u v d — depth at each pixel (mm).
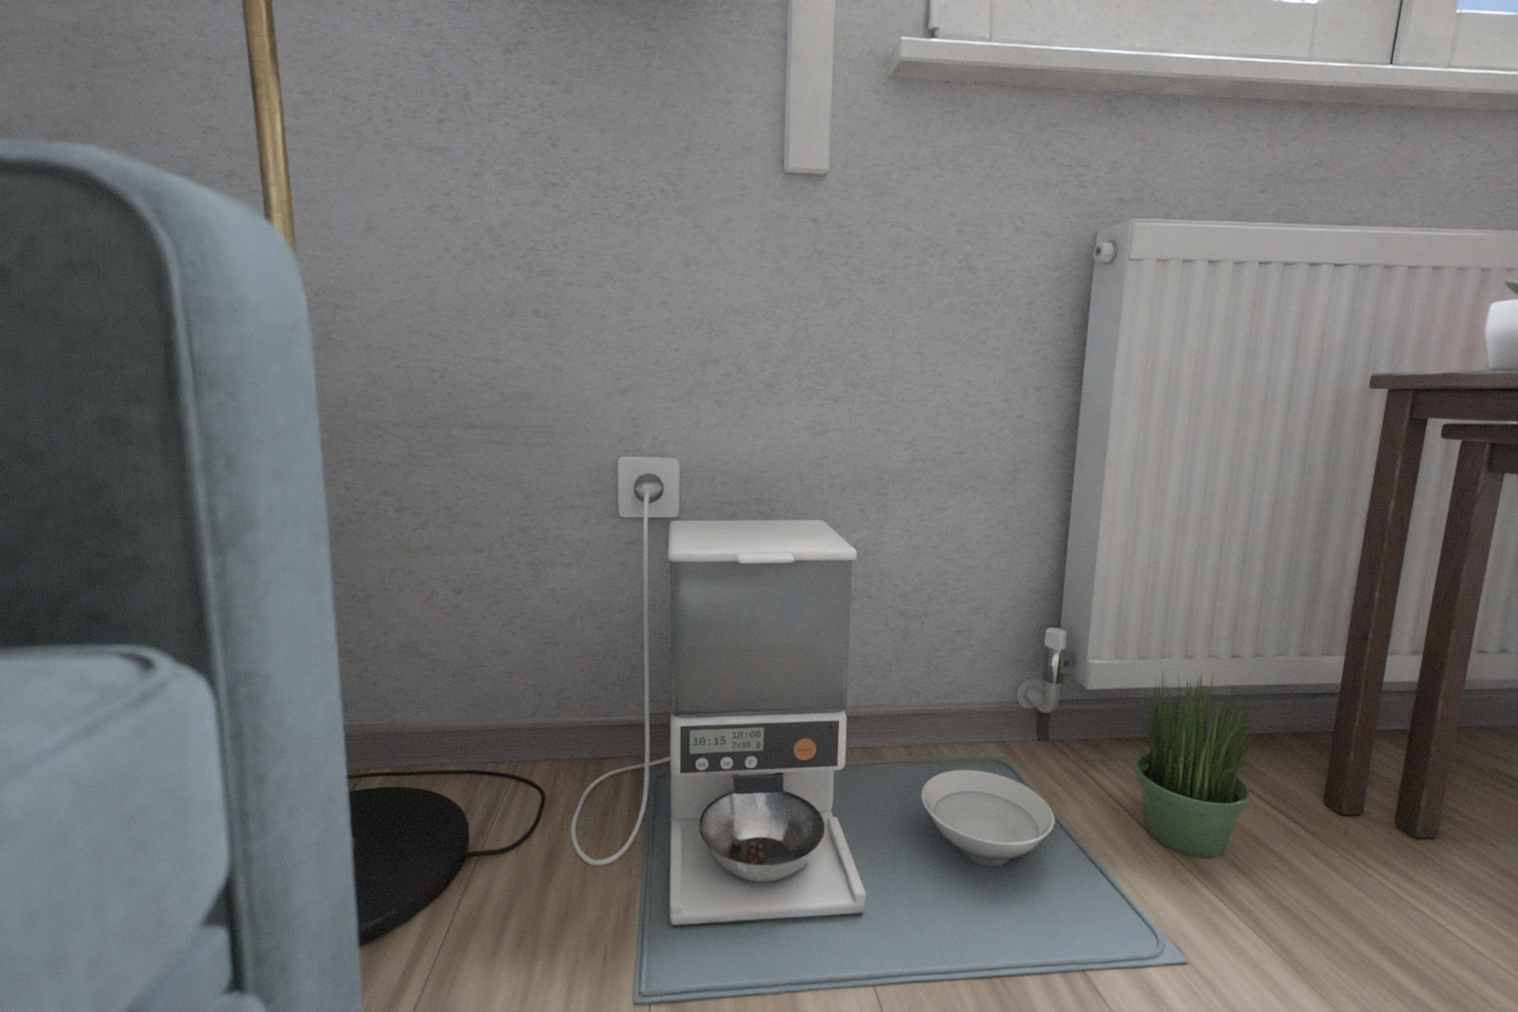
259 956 319
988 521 1002
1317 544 953
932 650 1025
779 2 863
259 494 303
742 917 677
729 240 901
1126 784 942
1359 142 972
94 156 266
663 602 968
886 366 950
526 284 883
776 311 922
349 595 920
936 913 700
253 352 298
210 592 287
